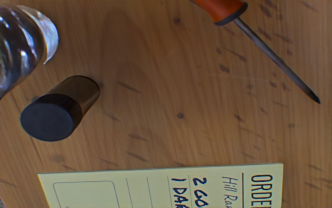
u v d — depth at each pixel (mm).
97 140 203
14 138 204
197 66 181
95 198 220
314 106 189
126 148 205
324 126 194
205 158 206
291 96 187
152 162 209
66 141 204
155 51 178
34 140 204
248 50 176
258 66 180
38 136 145
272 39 173
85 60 181
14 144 206
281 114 192
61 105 140
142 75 184
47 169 213
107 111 194
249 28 158
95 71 184
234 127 196
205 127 197
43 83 188
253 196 216
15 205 228
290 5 165
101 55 179
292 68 179
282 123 194
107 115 195
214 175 209
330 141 198
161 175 210
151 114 194
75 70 184
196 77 183
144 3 167
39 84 188
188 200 219
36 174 215
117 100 191
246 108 191
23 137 203
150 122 196
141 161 208
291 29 170
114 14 170
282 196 217
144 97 189
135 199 219
